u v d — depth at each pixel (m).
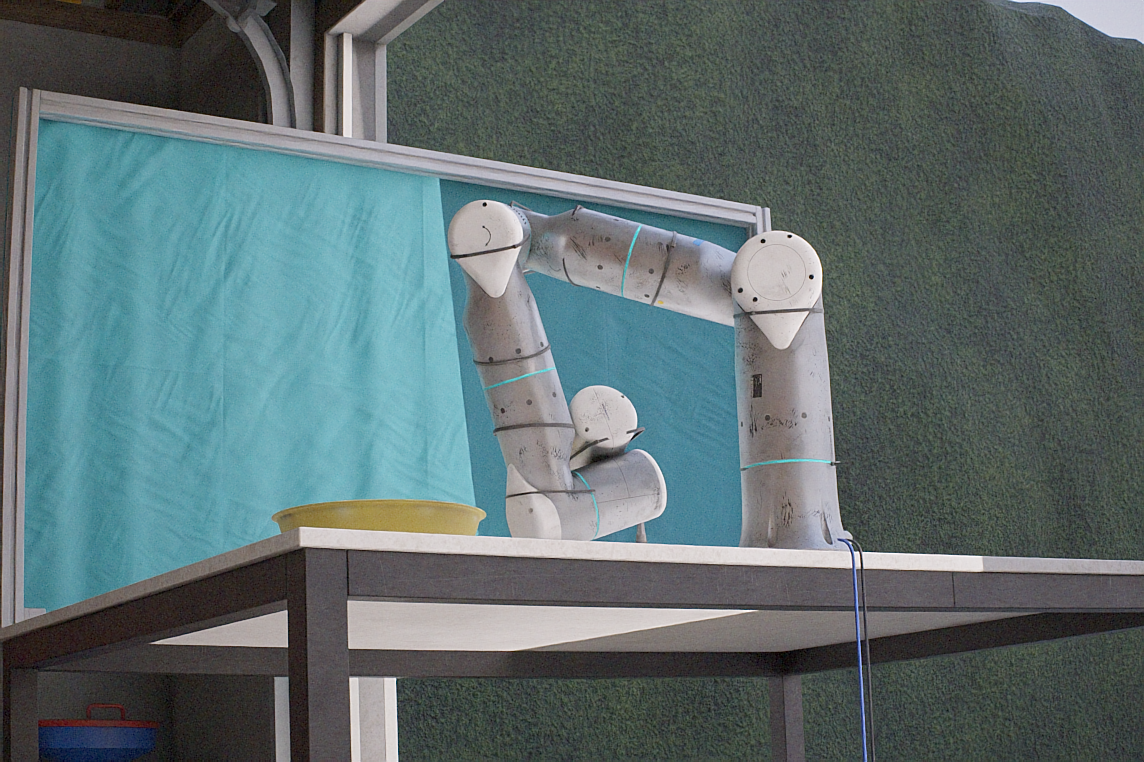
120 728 3.817
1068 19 9.021
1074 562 2.501
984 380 7.916
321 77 3.871
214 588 2.101
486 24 6.943
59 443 3.076
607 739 6.550
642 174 7.169
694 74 7.339
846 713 7.202
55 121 3.195
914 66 8.177
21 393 3.012
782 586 2.220
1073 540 8.161
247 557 1.994
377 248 3.505
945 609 2.383
